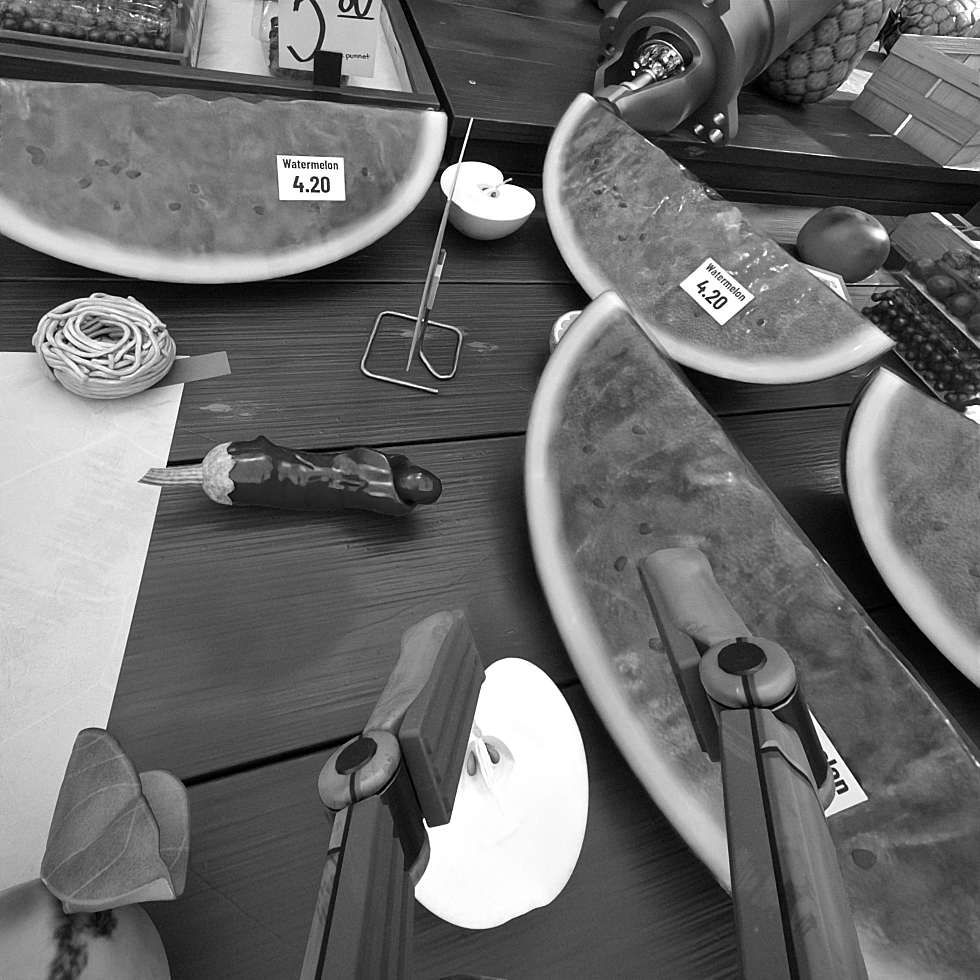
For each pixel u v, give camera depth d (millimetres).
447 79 576
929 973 183
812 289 378
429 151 415
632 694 250
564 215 483
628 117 527
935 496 317
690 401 276
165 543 282
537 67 653
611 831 247
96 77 434
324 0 439
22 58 415
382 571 297
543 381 323
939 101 736
